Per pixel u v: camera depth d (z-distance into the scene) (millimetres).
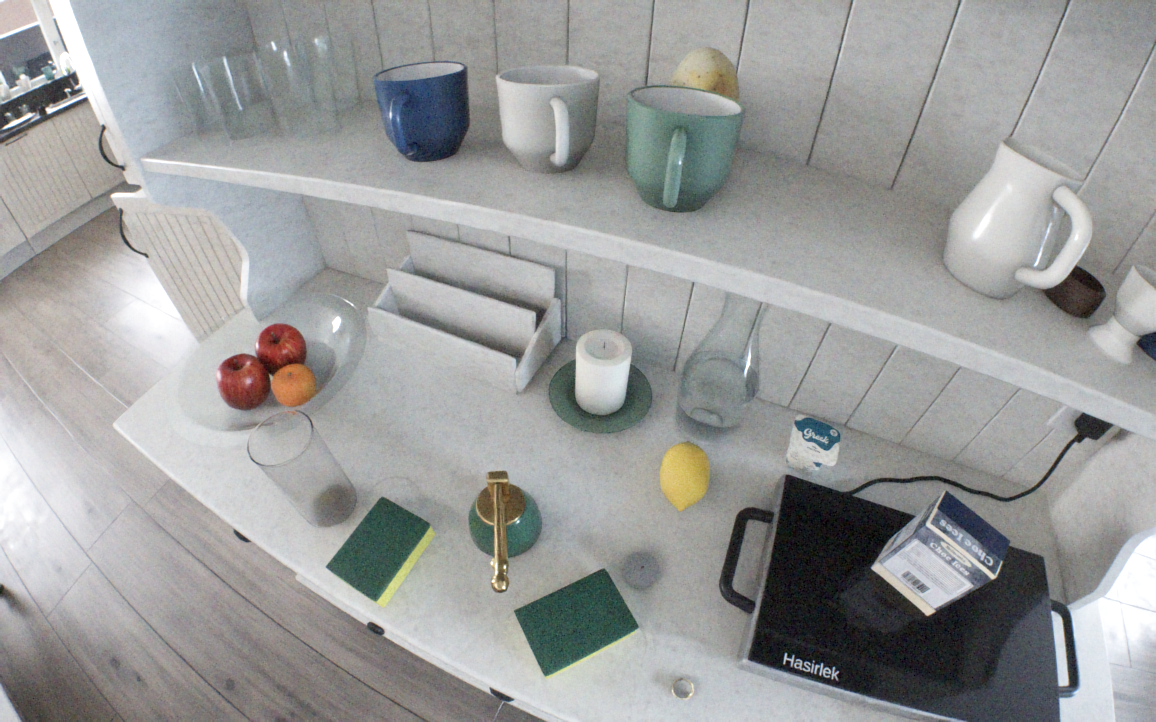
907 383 538
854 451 600
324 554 482
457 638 432
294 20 505
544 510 536
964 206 274
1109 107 258
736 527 488
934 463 586
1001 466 551
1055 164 239
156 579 1116
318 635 1079
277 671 1001
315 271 840
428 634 433
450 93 347
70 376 1656
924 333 256
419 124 353
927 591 393
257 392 587
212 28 483
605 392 588
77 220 2708
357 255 799
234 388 561
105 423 1492
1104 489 432
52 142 2284
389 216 701
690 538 515
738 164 407
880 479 562
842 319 275
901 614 408
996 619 394
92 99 824
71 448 1395
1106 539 403
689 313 610
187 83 487
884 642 390
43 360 1722
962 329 254
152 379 1666
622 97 450
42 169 2286
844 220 342
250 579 1160
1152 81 225
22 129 2040
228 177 418
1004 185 240
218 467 548
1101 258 336
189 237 1022
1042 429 485
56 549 1117
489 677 408
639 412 617
